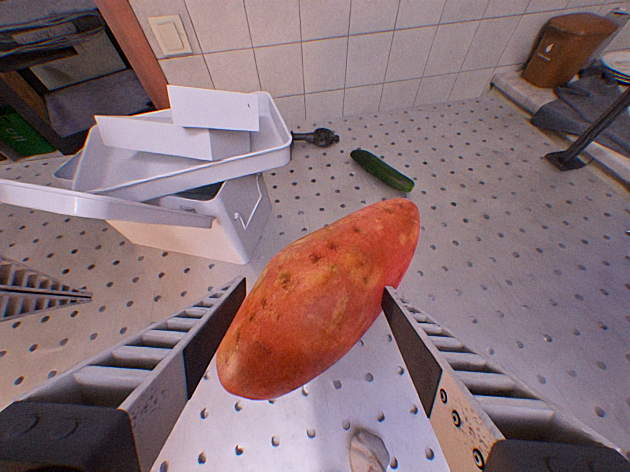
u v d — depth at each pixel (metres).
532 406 0.067
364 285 0.139
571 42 0.739
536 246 0.479
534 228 0.503
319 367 0.135
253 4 0.642
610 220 0.507
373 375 0.367
